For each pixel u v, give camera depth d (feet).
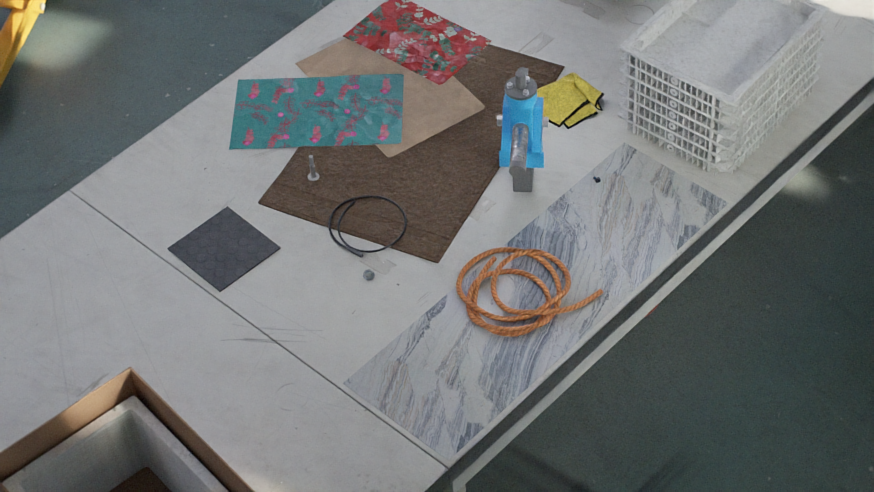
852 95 13.162
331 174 12.856
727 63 12.436
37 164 16.441
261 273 12.284
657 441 14.102
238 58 17.263
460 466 11.265
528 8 13.957
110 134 16.656
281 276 12.257
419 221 12.516
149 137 13.208
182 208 12.720
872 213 15.576
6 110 16.933
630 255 12.231
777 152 12.814
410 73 13.508
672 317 14.917
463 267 12.189
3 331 12.049
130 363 11.819
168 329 11.995
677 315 14.928
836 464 13.883
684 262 12.334
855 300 14.947
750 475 13.853
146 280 12.290
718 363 14.580
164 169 12.983
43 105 16.955
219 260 12.359
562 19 13.854
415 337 11.846
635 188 12.639
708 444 14.061
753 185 12.615
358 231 12.480
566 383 11.976
